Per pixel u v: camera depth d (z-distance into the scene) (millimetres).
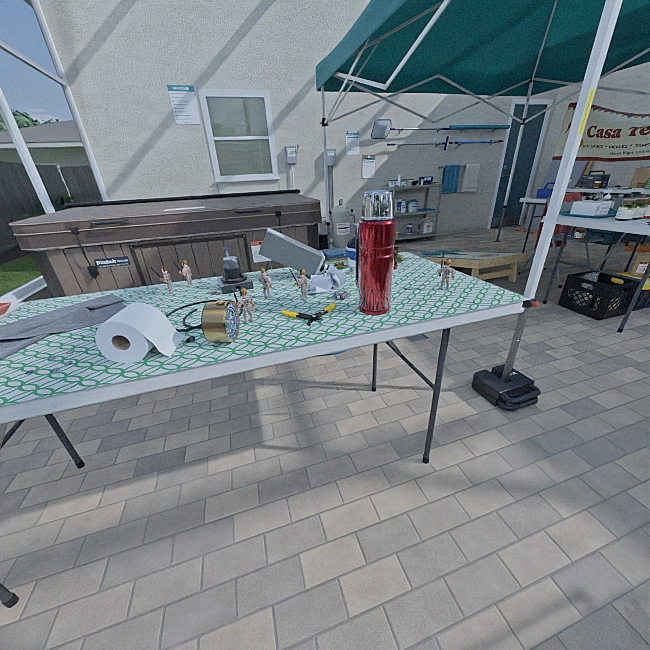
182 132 3759
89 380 600
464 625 781
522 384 1488
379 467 1213
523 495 1082
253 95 3811
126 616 830
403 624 788
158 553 968
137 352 642
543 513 1023
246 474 1214
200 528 1032
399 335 768
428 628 779
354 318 800
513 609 804
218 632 791
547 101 5086
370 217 704
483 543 950
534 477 1142
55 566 949
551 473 1154
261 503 1102
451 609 811
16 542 1020
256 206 2008
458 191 5310
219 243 2056
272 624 801
